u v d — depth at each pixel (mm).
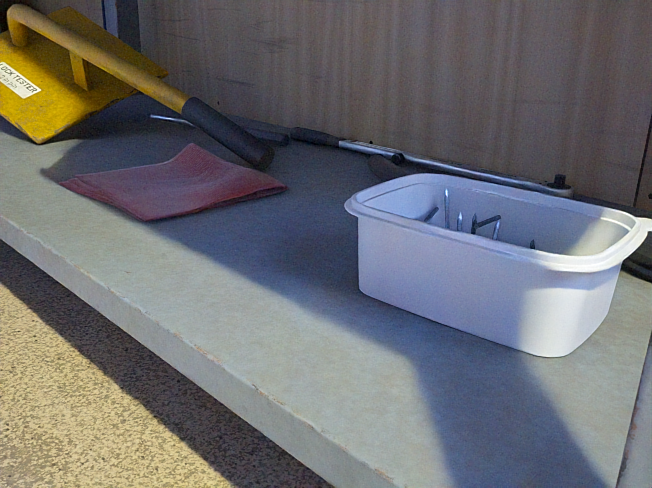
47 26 918
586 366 380
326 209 653
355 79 1004
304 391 348
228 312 433
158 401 660
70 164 797
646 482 134
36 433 607
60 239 553
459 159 898
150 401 660
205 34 1260
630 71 710
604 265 359
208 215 625
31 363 721
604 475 292
